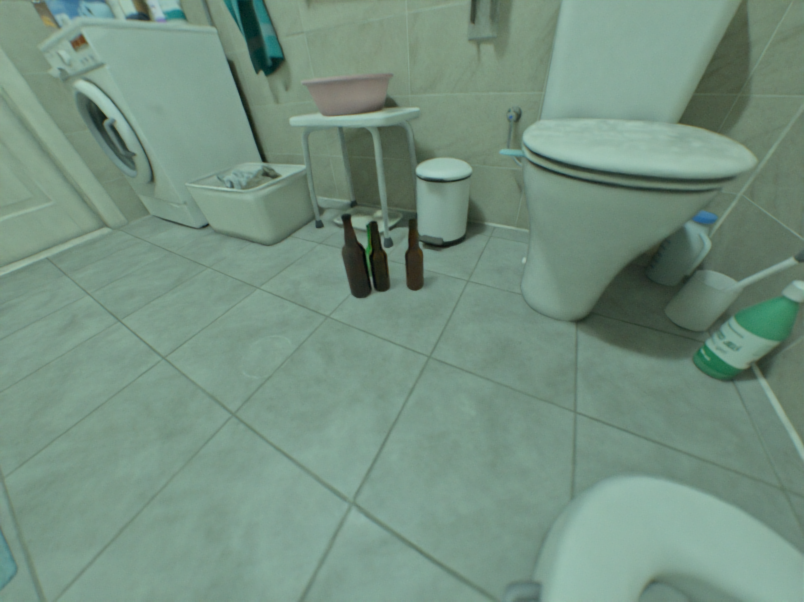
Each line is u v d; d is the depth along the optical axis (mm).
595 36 577
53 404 584
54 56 998
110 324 801
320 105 870
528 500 408
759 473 403
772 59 559
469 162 1058
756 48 562
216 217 1183
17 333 792
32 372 663
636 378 558
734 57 586
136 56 941
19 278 1081
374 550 373
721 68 606
